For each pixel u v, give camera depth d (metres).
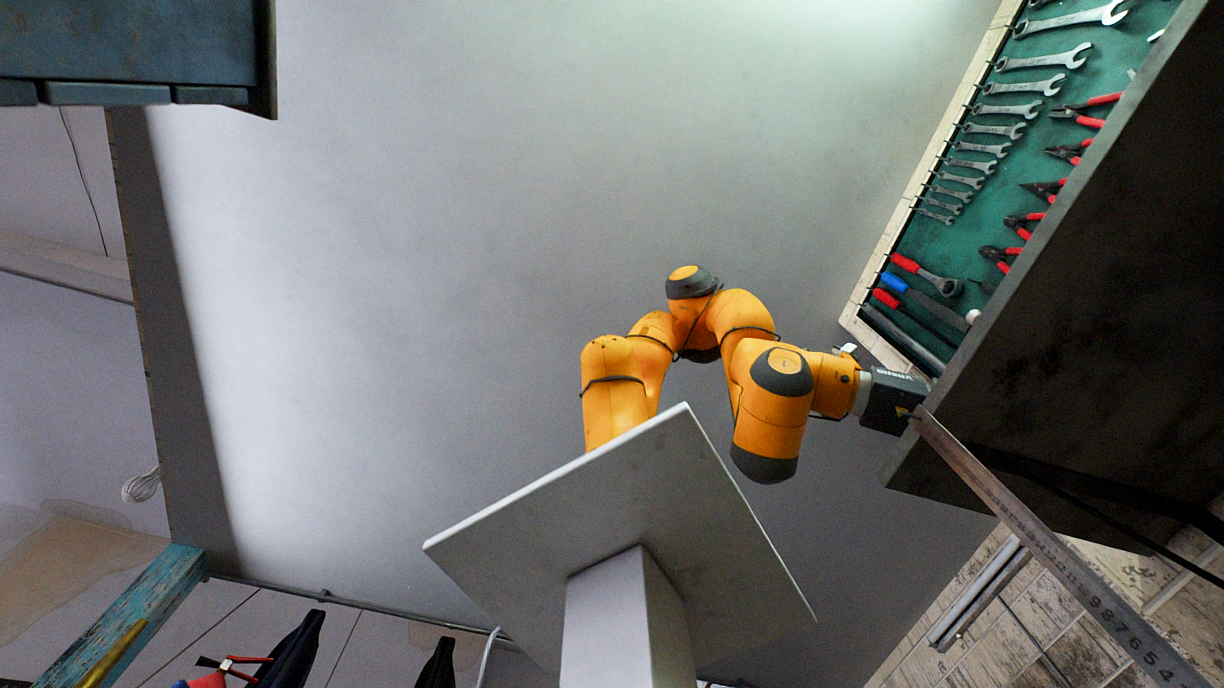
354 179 1.311
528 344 1.508
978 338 0.514
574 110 1.227
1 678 3.465
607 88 1.204
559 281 1.419
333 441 1.684
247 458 1.724
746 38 1.153
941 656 1.865
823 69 1.176
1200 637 0.574
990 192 0.996
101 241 3.435
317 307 1.472
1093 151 0.443
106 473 4.338
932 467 0.580
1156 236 0.460
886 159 1.258
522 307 1.456
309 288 1.447
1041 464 0.570
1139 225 0.456
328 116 1.247
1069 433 0.555
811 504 1.752
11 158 3.210
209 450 1.713
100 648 1.563
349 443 1.686
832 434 1.622
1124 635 0.339
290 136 1.269
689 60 1.175
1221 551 0.574
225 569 1.969
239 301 1.470
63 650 3.721
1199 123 0.419
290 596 4.521
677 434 0.437
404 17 1.152
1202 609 0.578
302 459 1.720
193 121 1.259
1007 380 0.528
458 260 1.399
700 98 1.209
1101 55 0.837
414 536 1.866
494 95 1.217
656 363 0.893
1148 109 0.415
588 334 1.488
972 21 1.128
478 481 1.744
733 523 0.480
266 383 1.591
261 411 1.638
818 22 1.136
